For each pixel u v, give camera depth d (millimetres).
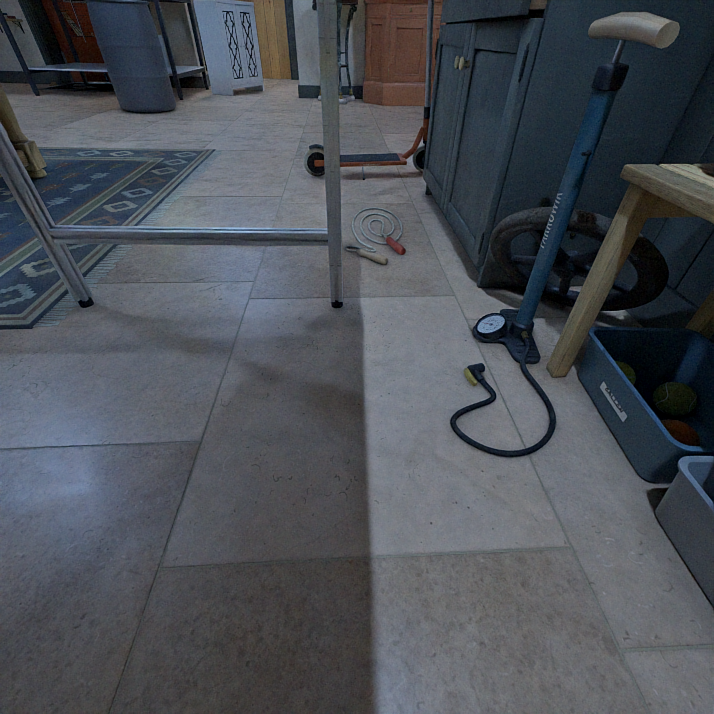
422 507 611
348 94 4383
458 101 1232
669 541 578
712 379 742
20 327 956
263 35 5675
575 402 794
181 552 554
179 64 4761
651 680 454
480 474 659
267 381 827
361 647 472
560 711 432
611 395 723
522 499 625
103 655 464
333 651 468
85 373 838
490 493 632
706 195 487
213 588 519
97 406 765
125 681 446
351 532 579
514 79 843
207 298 1081
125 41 3060
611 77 588
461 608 505
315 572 536
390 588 522
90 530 577
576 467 674
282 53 5820
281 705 431
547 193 974
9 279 1131
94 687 442
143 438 707
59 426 726
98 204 1622
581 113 863
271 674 451
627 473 666
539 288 844
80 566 539
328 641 476
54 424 729
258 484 638
